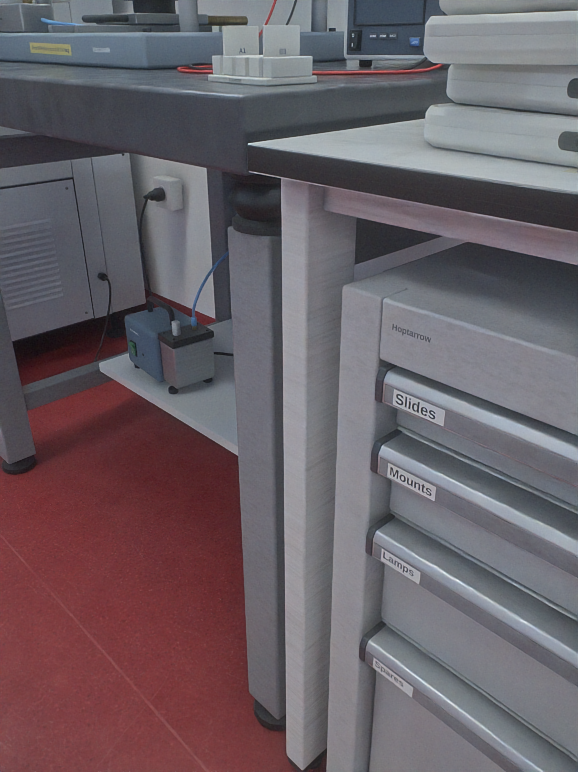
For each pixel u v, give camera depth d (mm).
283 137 548
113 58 911
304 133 562
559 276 529
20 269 1744
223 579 1146
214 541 1232
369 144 481
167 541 1233
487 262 563
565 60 368
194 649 1017
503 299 485
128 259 1956
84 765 859
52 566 1179
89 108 668
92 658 1004
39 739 892
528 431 432
